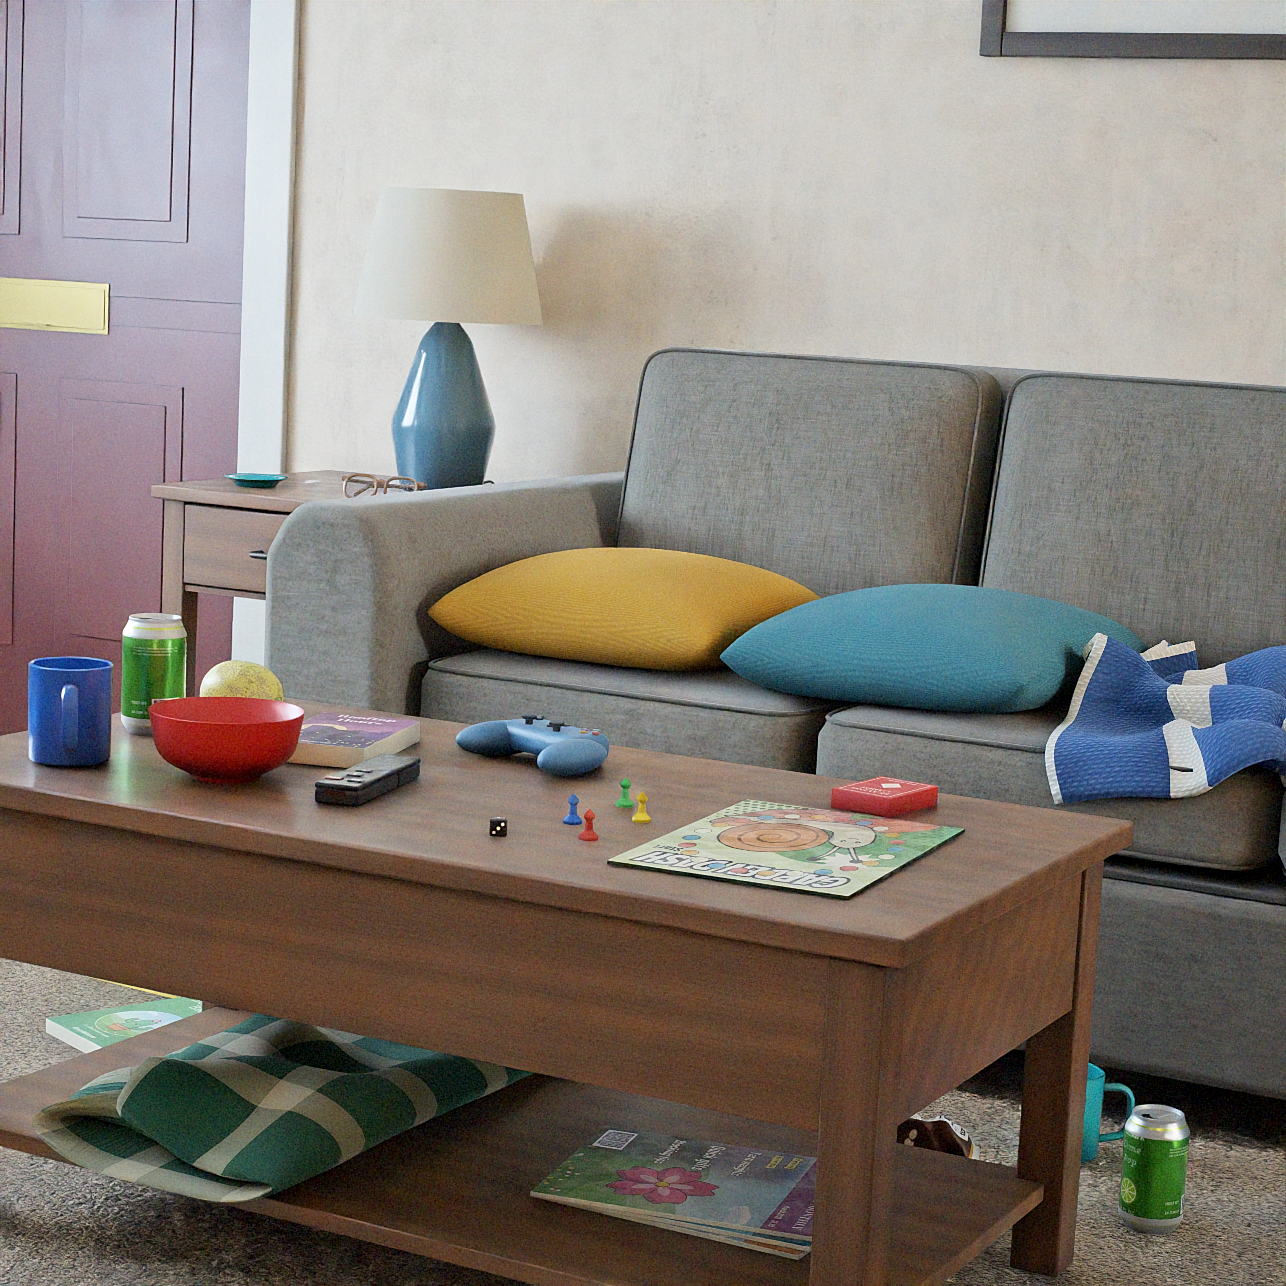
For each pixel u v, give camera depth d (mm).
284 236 4529
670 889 2218
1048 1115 2589
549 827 2435
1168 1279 2615
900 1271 2352
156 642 2762
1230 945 2971
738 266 4154
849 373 3748
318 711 2976
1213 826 2974
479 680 3416
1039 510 3573
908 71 3989
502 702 3396
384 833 2376
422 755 2749
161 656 2766
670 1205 2446
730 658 3263
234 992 2431
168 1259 2541
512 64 4307
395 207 4089
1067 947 2532
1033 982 2455
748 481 3766
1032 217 3921
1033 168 3912
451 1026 2322
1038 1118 2594
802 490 3726
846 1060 2139
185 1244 2581
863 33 4016
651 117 4199
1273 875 3059
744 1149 2611
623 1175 2520
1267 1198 2861
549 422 4342
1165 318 3842
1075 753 3032
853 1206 2149
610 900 2210
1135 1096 3200
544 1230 2409
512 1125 2695
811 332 4107
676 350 3883
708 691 3304
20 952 2548
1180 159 3808
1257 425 3457
